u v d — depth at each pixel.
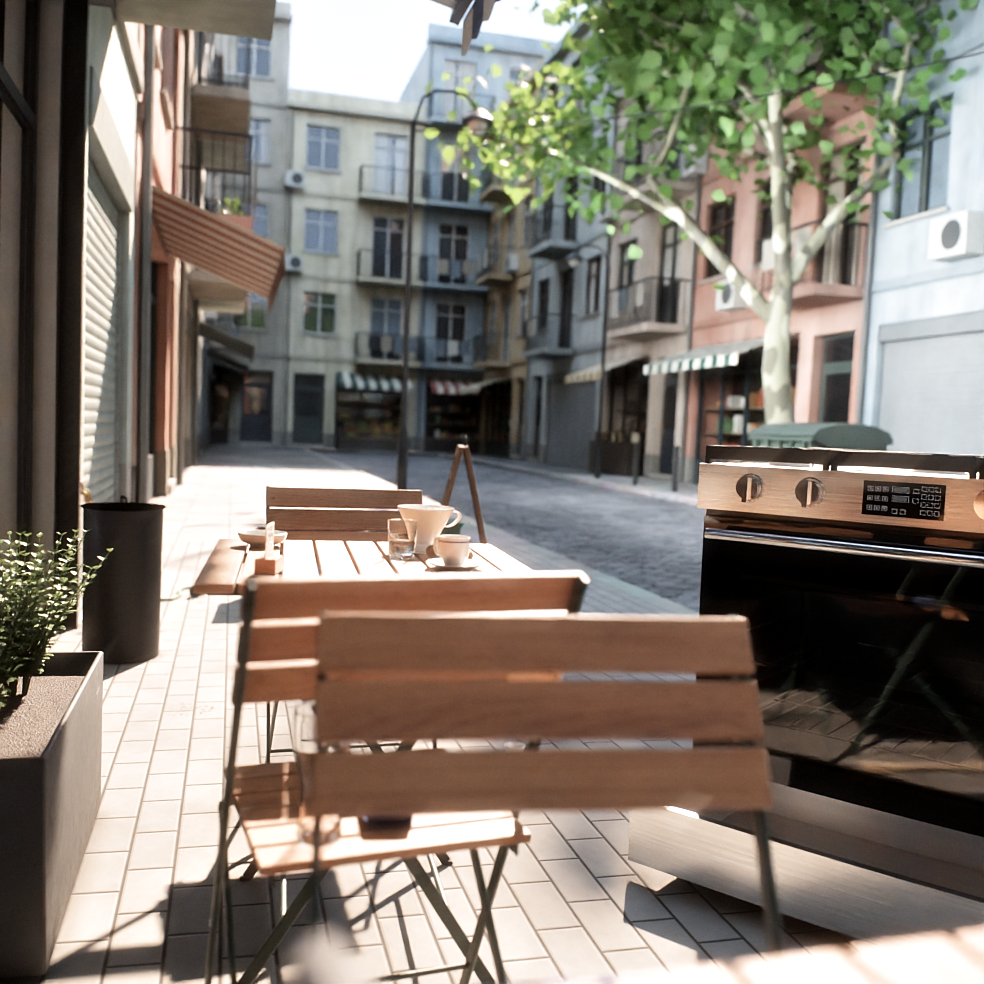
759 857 0.925
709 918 2.055
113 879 2.113
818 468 2.355
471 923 1.991
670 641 0.963
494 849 2.341
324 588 1.138
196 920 1.957
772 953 0.893
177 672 3.827
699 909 2.093
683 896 2.148
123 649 3.915
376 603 1.173
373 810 0.859
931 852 2.292
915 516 2.106
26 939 1.686
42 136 4.316
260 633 1.142
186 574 6.184
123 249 7.408
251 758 2.895
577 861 2.297
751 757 0.933
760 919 2.060
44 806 1.680
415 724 0.892
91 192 5.952
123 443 7.509
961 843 2.252
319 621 0.913
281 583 1.116
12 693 2.171
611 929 1.992
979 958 0.522
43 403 4.398
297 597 1.132
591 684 0.933
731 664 0.965
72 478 4.514
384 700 0.895
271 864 1.188
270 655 1.163
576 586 1.250
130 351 7.622
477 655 0.925
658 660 0.954
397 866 2.231
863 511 2.172
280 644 1.160
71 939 1.860
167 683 3.666
